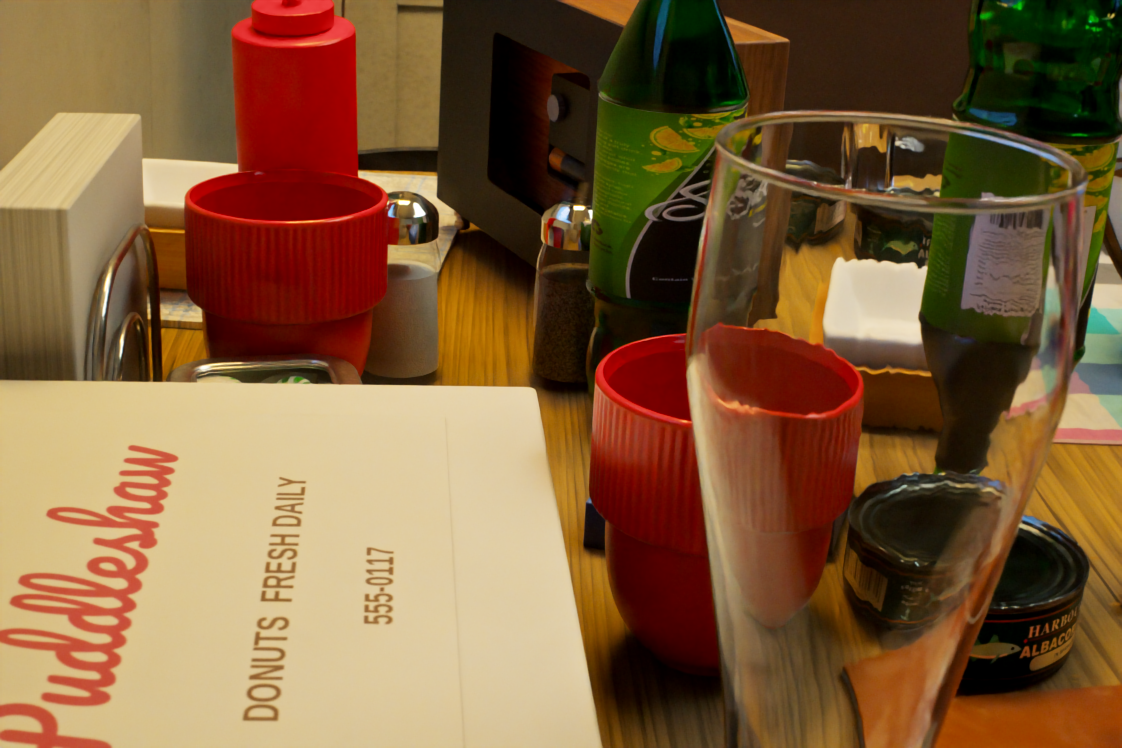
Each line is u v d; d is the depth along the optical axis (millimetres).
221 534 503
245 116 770
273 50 747
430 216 781
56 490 524
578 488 710
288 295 705
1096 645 608
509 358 844
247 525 509
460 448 569
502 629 461
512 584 485
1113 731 546
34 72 921
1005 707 557
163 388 605
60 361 625
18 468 537
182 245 876
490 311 906
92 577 474
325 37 756
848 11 1233
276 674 433
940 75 1254
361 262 717
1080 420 803
